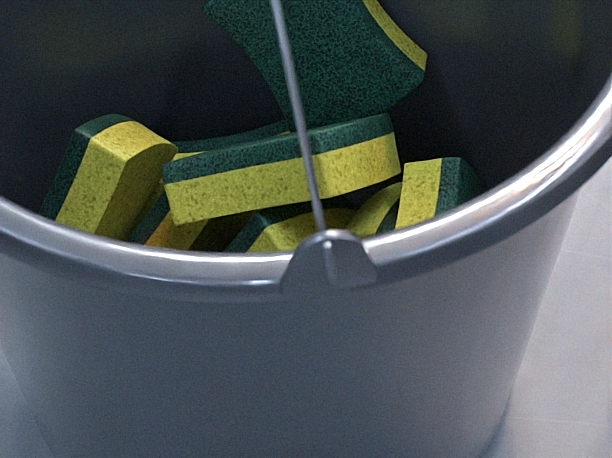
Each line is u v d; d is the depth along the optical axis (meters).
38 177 0.767
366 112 0.751
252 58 0.746
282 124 0.782
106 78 0.776
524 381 0.777
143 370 0.575
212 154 0.700
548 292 0.810
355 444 0.624
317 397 0.584
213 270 0.498
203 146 0.780
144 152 0.708
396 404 0.608
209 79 0.806
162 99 0.804
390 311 0.547
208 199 0.703
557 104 0.688
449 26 0.747
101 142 0.693
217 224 0.793
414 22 0.760
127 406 0.605
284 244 0.695
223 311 0.531
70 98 0.766
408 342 0.571
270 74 0.748
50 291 0.553
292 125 0.761
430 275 0.539
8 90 0.724
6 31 0.709
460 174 0.693
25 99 0.738
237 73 0.807
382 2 0.762
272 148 0.686
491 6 0.718
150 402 0.595
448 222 0.509
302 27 0.733
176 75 0.798
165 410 0.597
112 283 0.502
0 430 0.764
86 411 0.629
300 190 0.681
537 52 0.699
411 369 0.590
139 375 0.579
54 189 0.706
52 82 0.751
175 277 0.498
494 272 0.567
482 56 0.739
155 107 0.806
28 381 0.658
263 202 0.694
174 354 0.559
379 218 0.712
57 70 0.750
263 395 0.579
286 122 0.761
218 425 0.600
